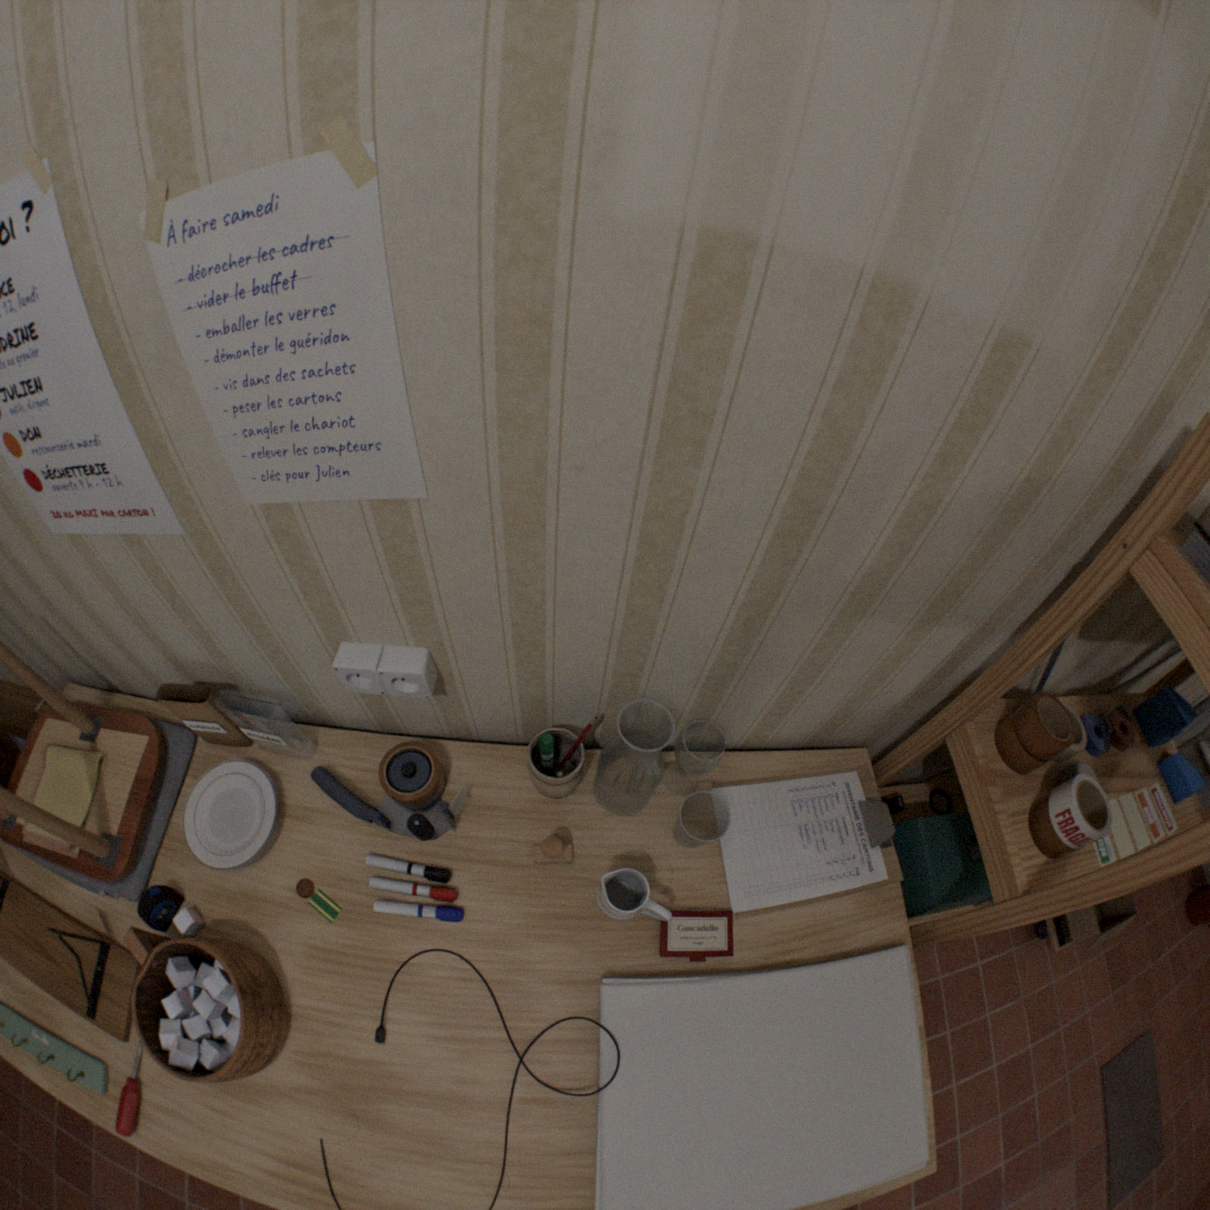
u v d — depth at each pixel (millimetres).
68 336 220
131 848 487
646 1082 452
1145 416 299
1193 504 372
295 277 247
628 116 190
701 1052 482
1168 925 1127
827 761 821
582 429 369
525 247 255
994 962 1156
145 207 171
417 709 731
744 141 199
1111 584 398
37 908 382
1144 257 184
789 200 227
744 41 147
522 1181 360
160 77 102
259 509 409
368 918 569
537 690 683
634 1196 343
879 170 201
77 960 335
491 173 215
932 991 1112
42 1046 245
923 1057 479
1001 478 388
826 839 719
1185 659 643
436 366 319
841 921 634
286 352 290
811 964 570
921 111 162
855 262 254
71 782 505
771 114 183
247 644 592
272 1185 274
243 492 389
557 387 339
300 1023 447
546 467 397
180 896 501
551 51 156
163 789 592
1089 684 764
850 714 774
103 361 251
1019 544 457
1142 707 679
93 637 576
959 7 97
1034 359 286
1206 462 254
